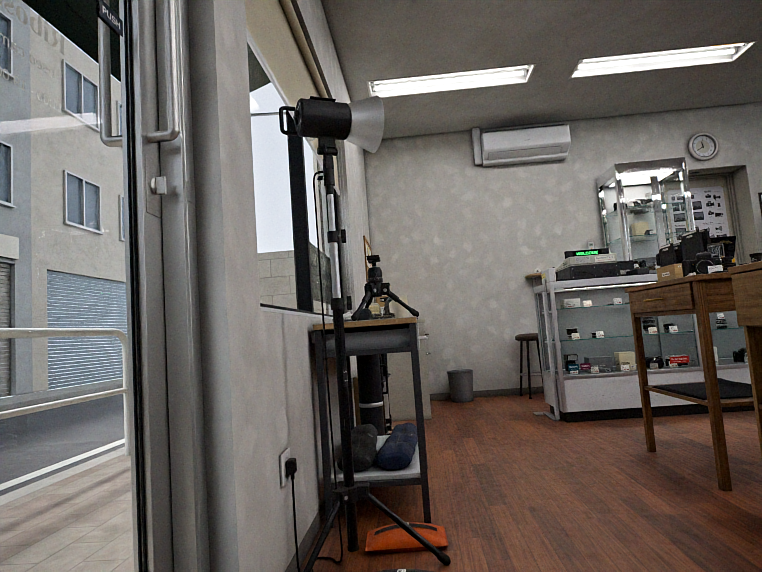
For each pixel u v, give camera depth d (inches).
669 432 104.78
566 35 128.05
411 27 119.83
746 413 117.38
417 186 185.53
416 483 66.25
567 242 179.91
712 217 187.08
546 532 60.04
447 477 85.13
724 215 186.84
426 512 65.76
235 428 40.13
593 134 182.70
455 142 186.00
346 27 117.94
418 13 114.70
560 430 114.51
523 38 128.00
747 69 153.63
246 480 41.61
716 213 187.11
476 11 115.54
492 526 63.05
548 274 125.72
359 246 146.68
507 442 106.86
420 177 185.75
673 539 55.61
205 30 42.66
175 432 37.64
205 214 41.21
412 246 183.68
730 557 50.62
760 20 127.50
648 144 180.99
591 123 183.10
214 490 39.17
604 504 67.55
